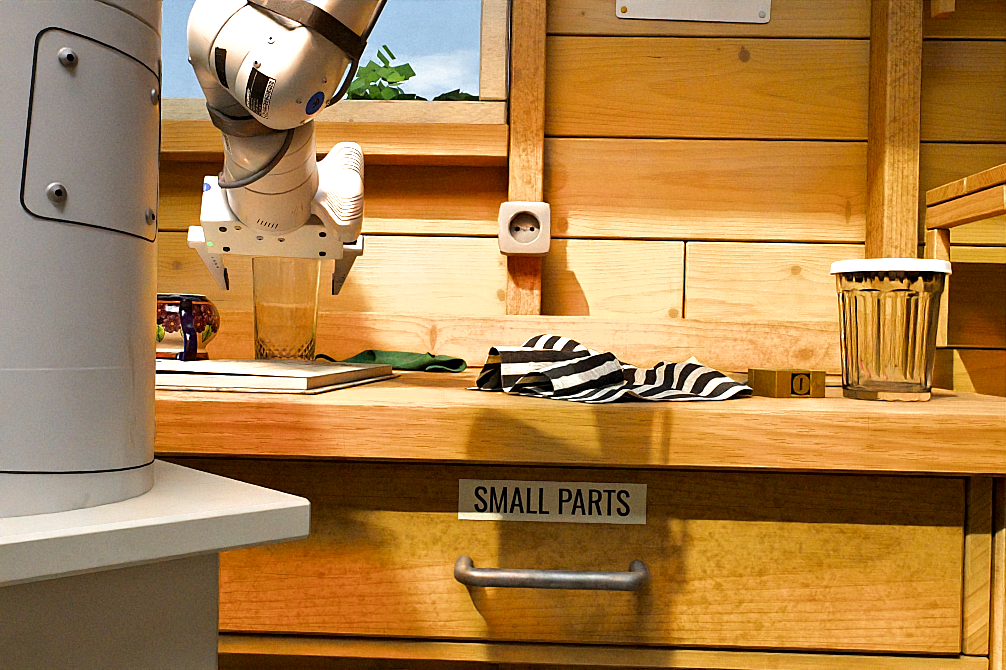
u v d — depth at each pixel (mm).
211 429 615
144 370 281
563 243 1285
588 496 646
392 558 651
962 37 1268
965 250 1268
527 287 1217
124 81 268
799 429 602
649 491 645
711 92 1278
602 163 1283
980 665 643
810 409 615
